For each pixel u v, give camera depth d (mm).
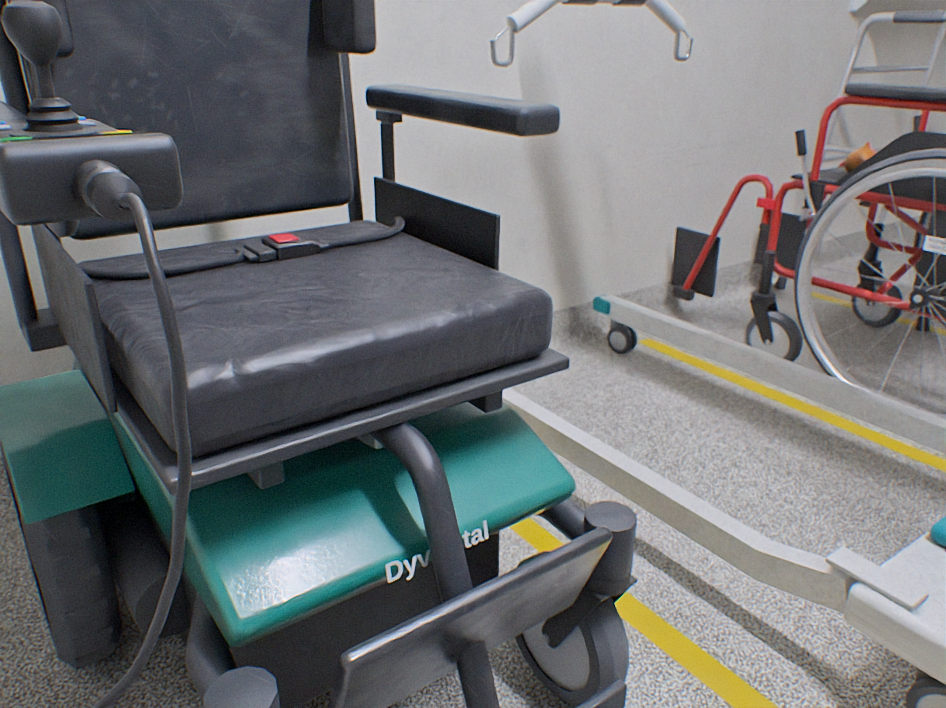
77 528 901
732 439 1650
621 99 1977
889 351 2106
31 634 1112
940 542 1023
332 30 1035
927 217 2112
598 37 1865
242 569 703
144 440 694
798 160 2535
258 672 654
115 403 736
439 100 985
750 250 2541
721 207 2373
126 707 996
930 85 2879
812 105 2480
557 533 1340
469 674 738
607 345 2125
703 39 2083
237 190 1049
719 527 1127
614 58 1917
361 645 619
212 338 707
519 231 1918
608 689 822
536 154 1870
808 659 1082
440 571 733
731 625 1141
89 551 905
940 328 2268
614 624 915
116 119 941
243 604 678
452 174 1744
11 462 867
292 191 1095
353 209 1196
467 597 672
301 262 932
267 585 696
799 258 1815
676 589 1211
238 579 695
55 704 1000
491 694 745
